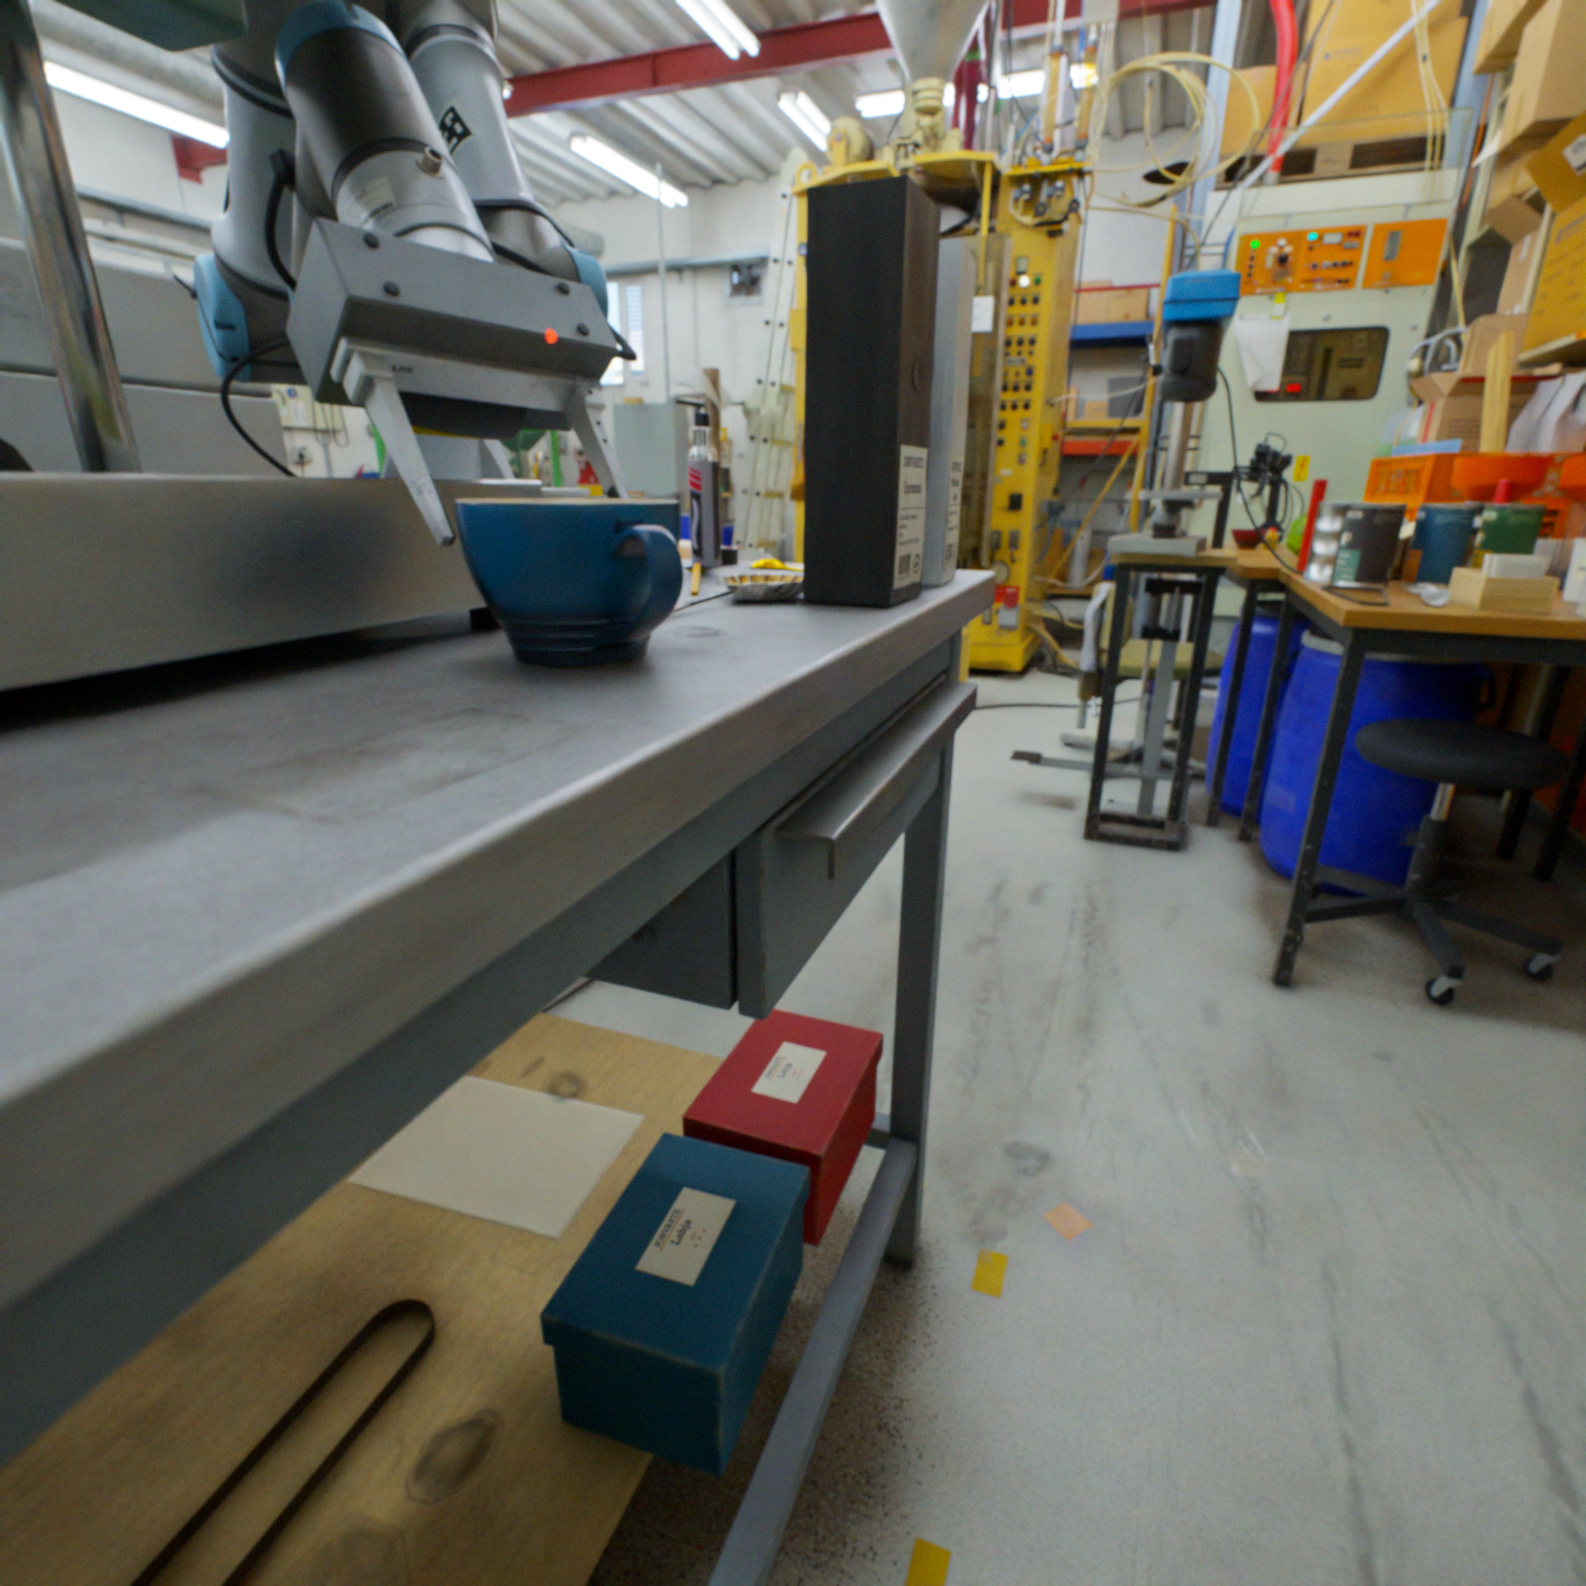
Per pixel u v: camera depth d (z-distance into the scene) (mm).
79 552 288
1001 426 4103
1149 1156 1283
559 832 229
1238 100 4095
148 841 197
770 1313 737
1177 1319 1031
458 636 464
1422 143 3958
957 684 803
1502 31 3259
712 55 5513
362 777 241
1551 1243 1140
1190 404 2138
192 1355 746
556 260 549
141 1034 134
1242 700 2497
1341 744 1552
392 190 398
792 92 5618
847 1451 887
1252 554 2700
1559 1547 811
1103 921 1979
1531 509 1738
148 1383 723
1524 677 2696
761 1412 924
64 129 6361
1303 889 1653
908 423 561
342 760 255
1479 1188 1229
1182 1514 835
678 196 7655
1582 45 2569
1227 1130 1336
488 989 254
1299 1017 1625
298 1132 198
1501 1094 1421
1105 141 6950
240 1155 184
